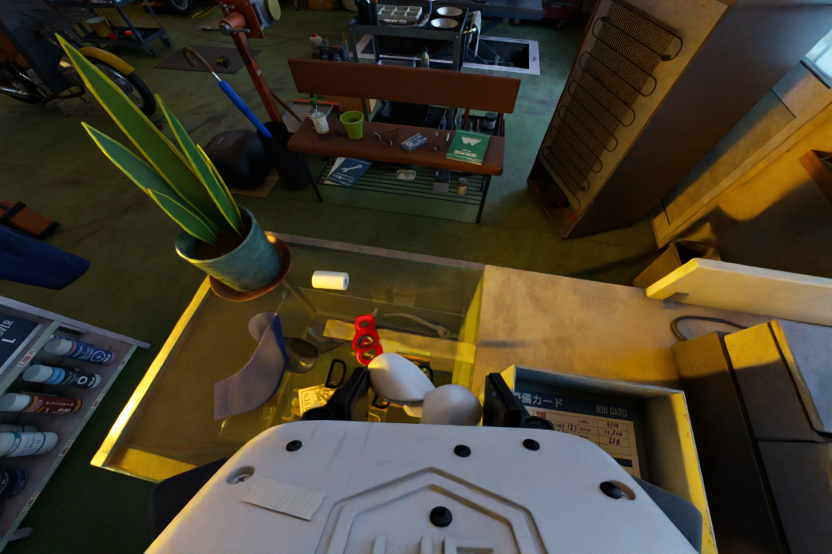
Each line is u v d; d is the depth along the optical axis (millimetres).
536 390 340
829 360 318
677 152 1230
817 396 297
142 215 1810
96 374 1204
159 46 3118
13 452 956
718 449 378
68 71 2084
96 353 1175
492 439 75
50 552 975
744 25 775
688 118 1058
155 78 2734
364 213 1826
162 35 3025
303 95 2549
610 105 1163
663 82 940
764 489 316
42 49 1889
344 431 76
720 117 1099
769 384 338
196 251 478
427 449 70
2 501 978
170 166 376
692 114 1044
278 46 3086
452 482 59
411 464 64
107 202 1868
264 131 1606
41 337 963
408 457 67
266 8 1467
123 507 1051
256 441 71
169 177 387
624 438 313
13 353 916
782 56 906
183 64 2866
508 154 2142
